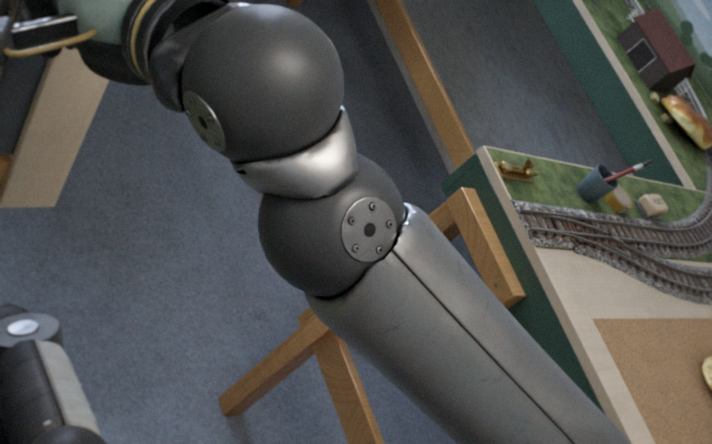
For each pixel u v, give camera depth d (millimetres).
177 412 1937
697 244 1914
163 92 466
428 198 3031
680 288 1741
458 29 3248
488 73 3144
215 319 2154
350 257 466
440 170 3179
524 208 1525
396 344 490
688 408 1512
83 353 1871
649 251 1749
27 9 576
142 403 1894
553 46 2979
